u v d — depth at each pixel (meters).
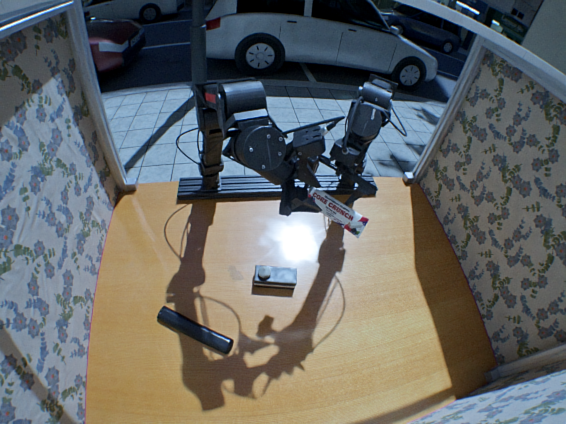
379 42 3.279
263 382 0.600
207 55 3.284
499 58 0.590
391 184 1.127
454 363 0.647
